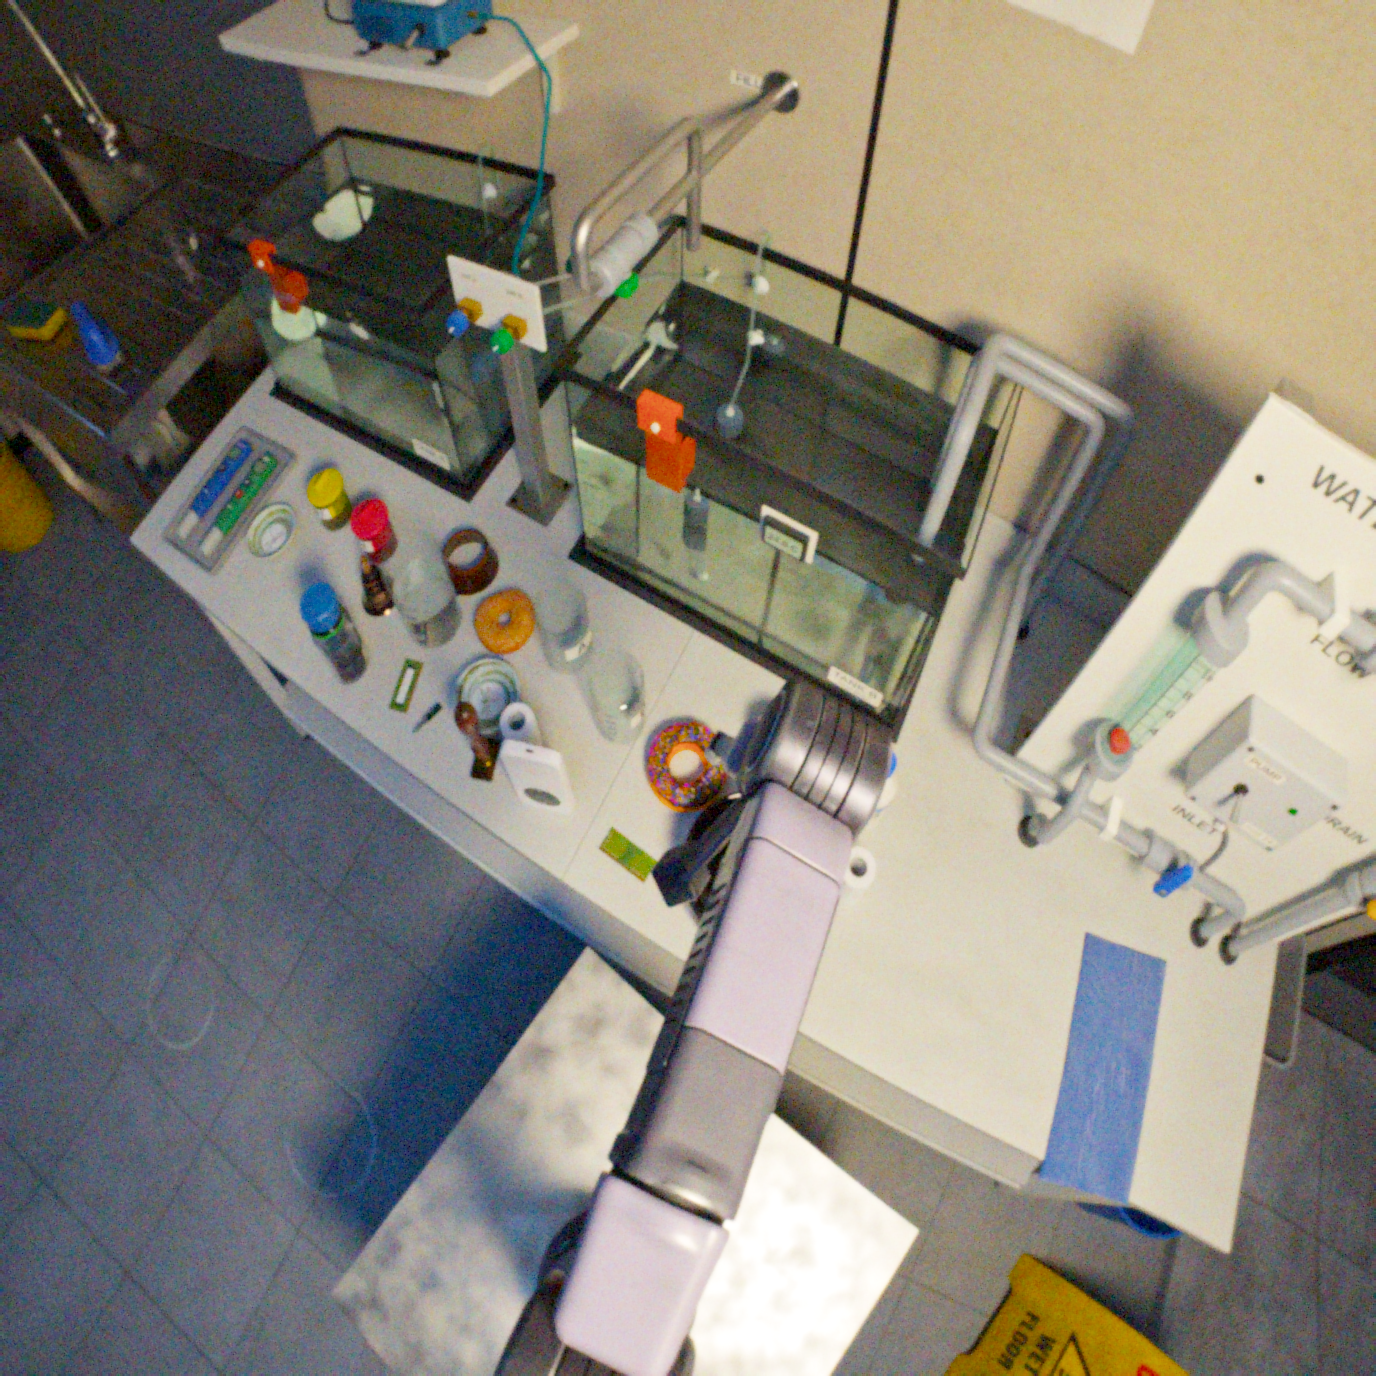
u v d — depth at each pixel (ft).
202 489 3.833
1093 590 3.538
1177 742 2.433
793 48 2.444
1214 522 1.770
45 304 3.815
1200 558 1.877
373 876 5.493
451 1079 4.926
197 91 4.043
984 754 2.931
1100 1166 2.592
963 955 2.978
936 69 2.241
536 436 3.470
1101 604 3.568
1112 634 2.285
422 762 3.240
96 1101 4.564
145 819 5.528
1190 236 2.142
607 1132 3.034
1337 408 2.198
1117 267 2.403
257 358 6.576
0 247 5.000
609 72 2.875
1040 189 2.367
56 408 3.691
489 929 5.386
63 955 4.986
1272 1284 4.320
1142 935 3.005
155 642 6.234
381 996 5.129
